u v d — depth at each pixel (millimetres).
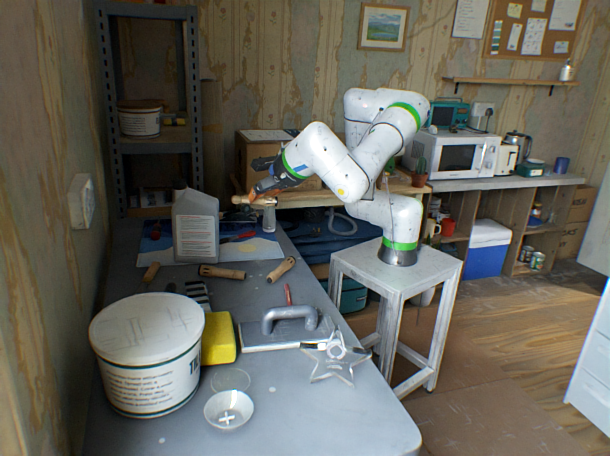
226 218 1713
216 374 965
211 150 2316
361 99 1487
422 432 1815
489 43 2800
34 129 744
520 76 2979
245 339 1052
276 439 819
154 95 2327
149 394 819
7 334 547
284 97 2542
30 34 764
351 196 1155
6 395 469
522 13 2791
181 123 2016
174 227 1354
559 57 3003
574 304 2805
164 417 851
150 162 2451
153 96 2327
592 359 1863
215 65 2362
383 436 839
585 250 3285
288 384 949
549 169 3035
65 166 980
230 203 2689
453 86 2851
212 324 1043
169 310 906
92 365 1137
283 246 1562
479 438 1803
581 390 1923
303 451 799
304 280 1354
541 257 3130
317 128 1130
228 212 1753
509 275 3076
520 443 1792
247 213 1724
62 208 917
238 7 2289
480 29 2737
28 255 658
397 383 2065
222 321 1056
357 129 1547
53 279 798
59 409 772
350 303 2512
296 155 1166
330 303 1246
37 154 751
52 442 712
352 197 1157
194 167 1776
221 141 2347
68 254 943
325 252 2312
